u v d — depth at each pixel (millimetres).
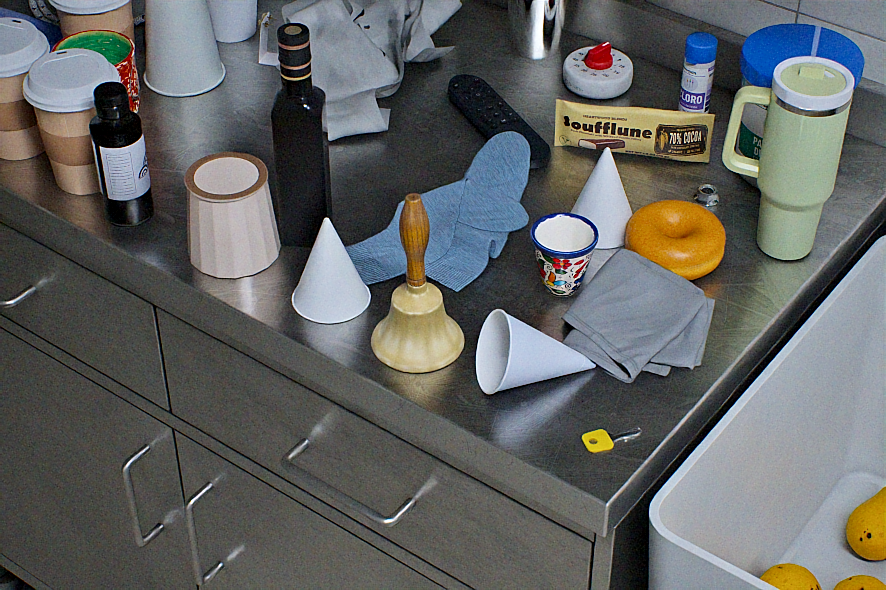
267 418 1512
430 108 1672
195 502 1636
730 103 1680
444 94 1694
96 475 1815
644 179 1573
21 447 1903
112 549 1897
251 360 1474
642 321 1381
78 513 1903
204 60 1681
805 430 1529
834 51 1504
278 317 1409
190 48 1664
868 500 1619
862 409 1658
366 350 1375
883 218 1580
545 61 1746
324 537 1566
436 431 1324
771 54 1500
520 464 1276
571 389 1337
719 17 1686
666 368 1353
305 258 1475
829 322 1471
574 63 1695
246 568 1706
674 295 1395
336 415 1434
